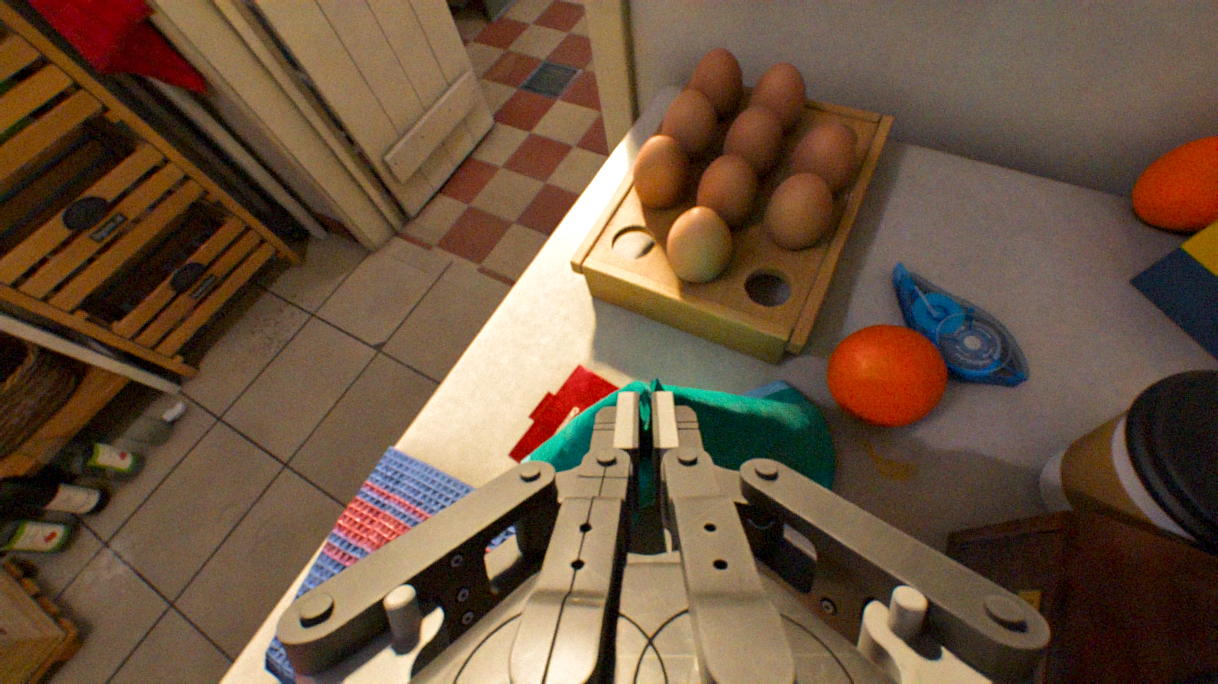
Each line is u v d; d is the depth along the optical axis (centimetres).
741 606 7.1
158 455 138.6
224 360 150.9
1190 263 30.6
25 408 122.6
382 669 7.9
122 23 96.4
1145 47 31.8
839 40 40.3
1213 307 30.3
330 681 7.7
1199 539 19.6
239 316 158.2
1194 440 20.2
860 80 42.2
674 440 13.0
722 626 6.8
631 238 40.9
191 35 100.7
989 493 29.3
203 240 161.2
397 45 137.7
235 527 126.9
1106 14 31.4
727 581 7.8
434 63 150.7
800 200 30.2
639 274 34.3
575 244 41.2
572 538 8.8
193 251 159.4
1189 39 30.5
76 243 113.8
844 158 32.3
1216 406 20.7
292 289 160.8
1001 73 36.8
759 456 23.5
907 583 8.2
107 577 124.4
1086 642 17.3
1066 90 35.7
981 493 29.3
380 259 162.5
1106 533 18.7
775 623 6.8
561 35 208.1
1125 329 32.8
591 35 50.4
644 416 15.1
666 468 11.6
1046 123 38.1
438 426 35.1
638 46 50.2
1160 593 17.7
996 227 37.5
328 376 144.2
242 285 164.0
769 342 31.8
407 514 30.7
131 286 152.1
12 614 110.5
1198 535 19.5
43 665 111.6
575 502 9.8
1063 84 35.5
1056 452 29.9
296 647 7.6
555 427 32.4
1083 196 37.9
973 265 36.2
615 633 7.6
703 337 35.6
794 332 30.8
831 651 7.2
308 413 139.4
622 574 8.7
